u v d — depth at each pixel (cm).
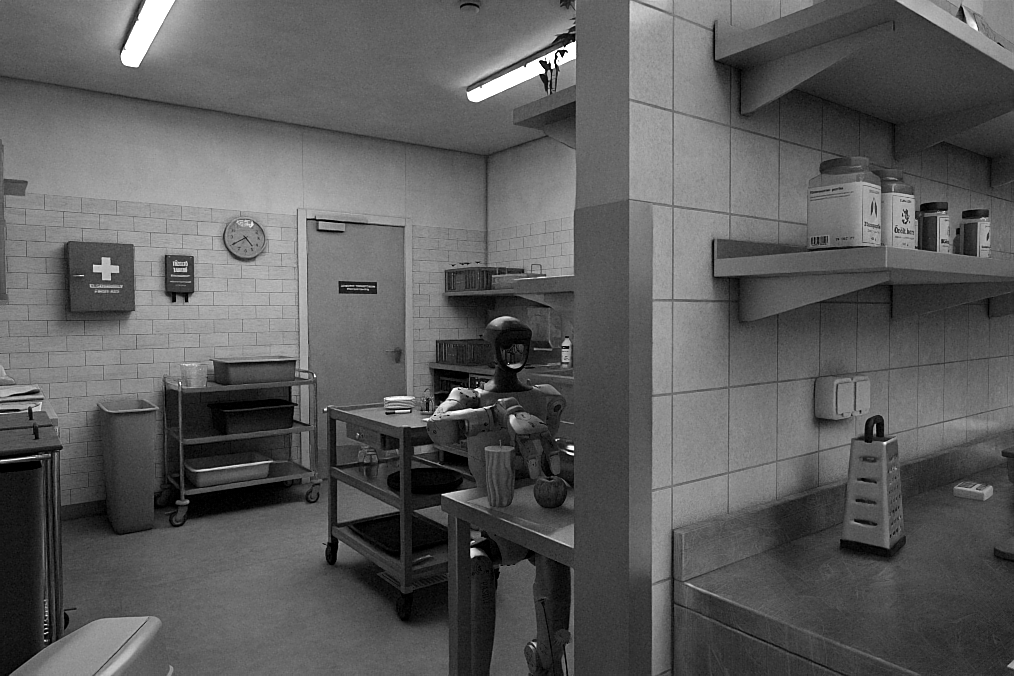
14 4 320.3
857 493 122.8
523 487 167.9
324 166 538.9
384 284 572.1
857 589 105.3
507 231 608.6
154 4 304.3
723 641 102.4
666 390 108.3
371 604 311.3
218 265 493.1
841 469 142.1
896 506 123.4
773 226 125.1
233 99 463.0
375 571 351.2
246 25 344.7
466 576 158.8
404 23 343.2
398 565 299.4
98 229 447.8
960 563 115.9
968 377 181.4
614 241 104.6
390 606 309.0
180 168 476.5
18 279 422.9
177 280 472.7
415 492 308.8
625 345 103.3
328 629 286.7
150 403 439.4
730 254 115.9
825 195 106.0
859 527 122.3
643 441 105.0
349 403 555.8
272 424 470.1
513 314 604.3
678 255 109.3
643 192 104.0
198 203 484.0
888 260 92.2
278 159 517.1
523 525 137.9
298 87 439.1
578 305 111.5
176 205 475.5
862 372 146.5
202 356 488.0
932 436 168.6
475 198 625.6
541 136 563.4
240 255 497.6
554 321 547.4
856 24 99.1
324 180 539.2
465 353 558.9
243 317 504.4
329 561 360.2
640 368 104.3
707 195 113.4
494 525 144.6
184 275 475.3
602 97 106.2
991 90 129.0
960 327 177.4
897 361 156.3
